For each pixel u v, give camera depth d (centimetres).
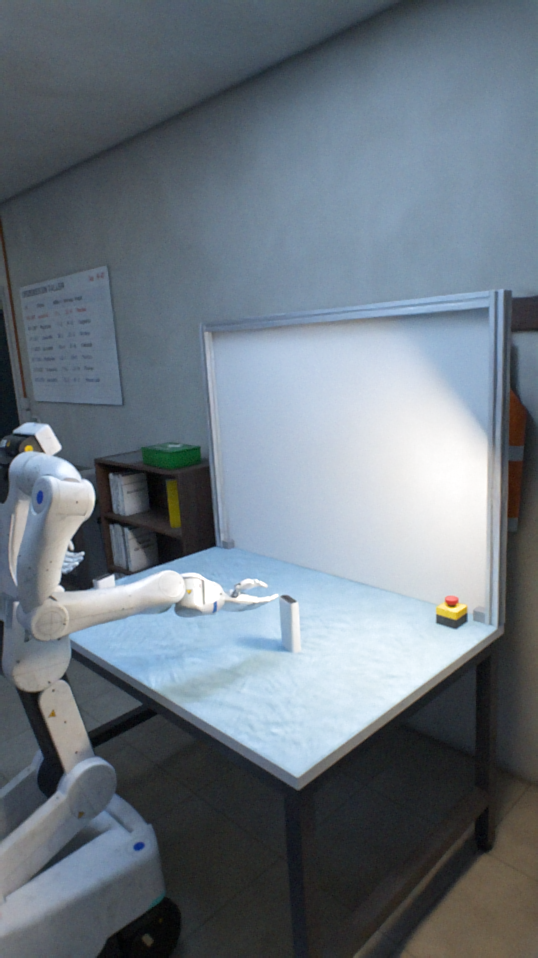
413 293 225.6
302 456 232.5
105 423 397.4
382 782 234.6
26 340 451.5
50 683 153.0
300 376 225.5
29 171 369.9
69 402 423.5
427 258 219.1
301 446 231.9
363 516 217.1
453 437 186.5
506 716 232.0
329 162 240.2
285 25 218.3
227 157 277.7
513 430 201.5
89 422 411.7
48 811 156.6
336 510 225.6
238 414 253.6
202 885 194.5
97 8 200.2
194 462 317.0
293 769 128.4
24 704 162.4
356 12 212.6
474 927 175.3
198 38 223.7
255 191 269.8
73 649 196.4
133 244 339.6
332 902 185.9
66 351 412.8
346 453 217.1
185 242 308.9
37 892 150.0
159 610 156.5
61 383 426.3
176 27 215.1
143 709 251.7
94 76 249.0
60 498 130.2
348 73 227.1
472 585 191.6
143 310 344.8
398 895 162.3
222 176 282.1
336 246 245.4
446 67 201.6
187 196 301.3
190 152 293.9
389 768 242.0
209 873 198.8
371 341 200.7
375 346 200.0
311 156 245.6
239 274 286.5
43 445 148.9
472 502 186.1
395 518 207.5
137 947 161.6
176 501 320.8
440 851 176.3
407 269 225.4
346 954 148.1
